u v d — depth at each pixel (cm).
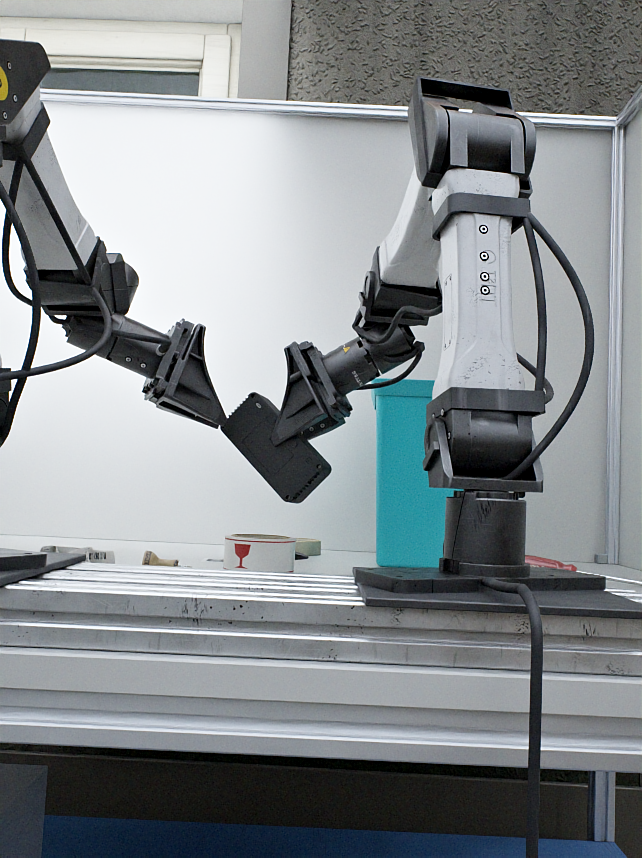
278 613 50.9
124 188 150.7
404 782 153.2
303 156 151.4
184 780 154.2
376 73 167.0
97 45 177.9
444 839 134.2
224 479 146.1
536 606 45.0
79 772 154.8
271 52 166.7
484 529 56.6
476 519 56.9
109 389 147.4
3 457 146.3
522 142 64.9
